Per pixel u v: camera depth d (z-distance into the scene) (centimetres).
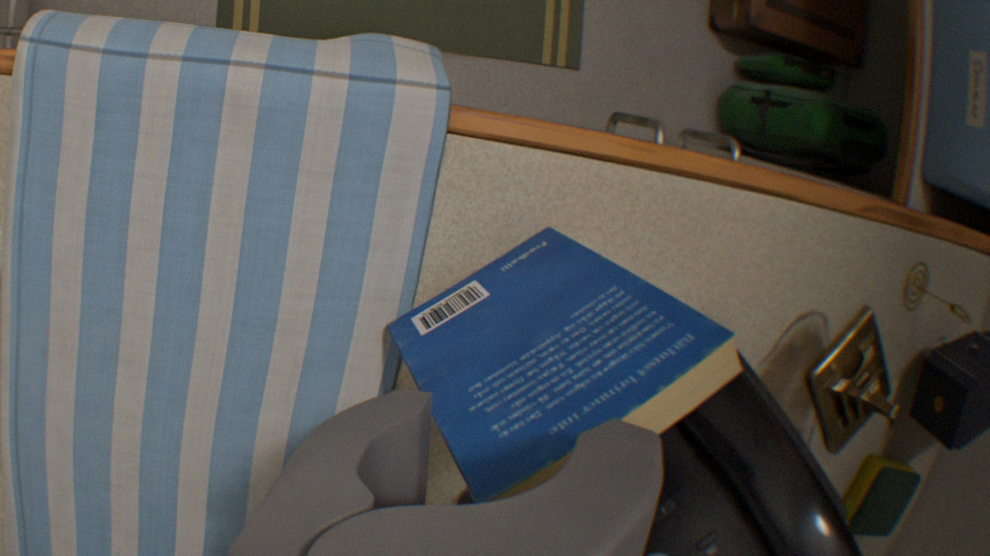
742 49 109.1
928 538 30.3
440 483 40.7
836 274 34.1
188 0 123.7
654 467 13.7
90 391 42.5
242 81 37.0
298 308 39.5
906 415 34.3
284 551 12.4
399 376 39.8
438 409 27.4
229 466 42.1
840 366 34.0
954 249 31.3
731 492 28.7
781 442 25.7
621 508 11.9
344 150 37.2
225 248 39.4
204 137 38.2
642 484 12.8
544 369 25.2
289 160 37.9
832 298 34.4
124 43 38.1
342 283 38.9
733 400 29.3
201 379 41.2
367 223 38.0
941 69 44.2
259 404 41.0
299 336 39.8
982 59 35.2
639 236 36.1
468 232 37.6
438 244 38.0
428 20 117.9
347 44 38.7
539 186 36.5
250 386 40.8
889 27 82.8
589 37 114.3
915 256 32.4
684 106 113.5
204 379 41.2
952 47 41.5
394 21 118.8
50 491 44.4
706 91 112.1
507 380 26.2
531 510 12.6
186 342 40.9
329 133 37.0
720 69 110.8
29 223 40.7
